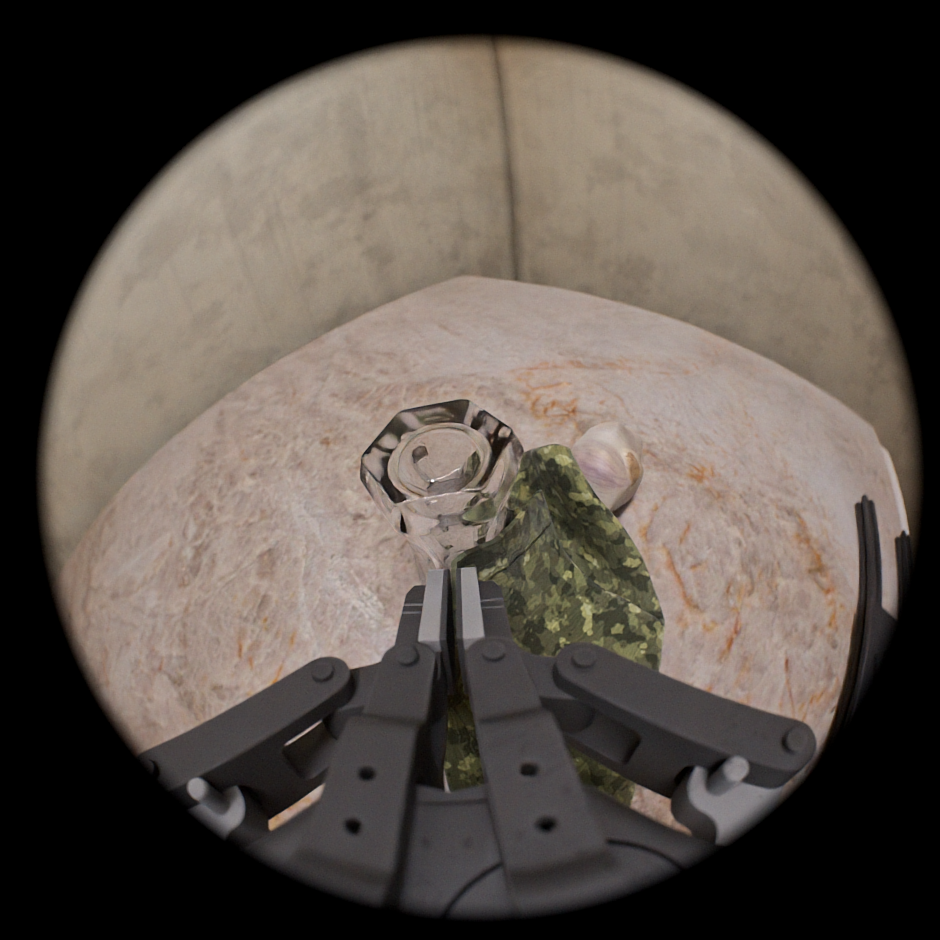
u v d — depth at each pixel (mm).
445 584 91
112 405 281
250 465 290
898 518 135
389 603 183
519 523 144
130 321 254
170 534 234
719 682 122
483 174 623
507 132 561
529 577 153
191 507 258
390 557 206
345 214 465
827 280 312
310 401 358
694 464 231
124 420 312
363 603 184
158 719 107
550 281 892
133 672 128
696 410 278
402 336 454
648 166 445
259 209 335
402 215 556
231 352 447
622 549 158
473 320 467
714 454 236
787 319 462
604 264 735
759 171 263
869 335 282
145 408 343
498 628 76
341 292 566
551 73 331
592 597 161
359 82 249
